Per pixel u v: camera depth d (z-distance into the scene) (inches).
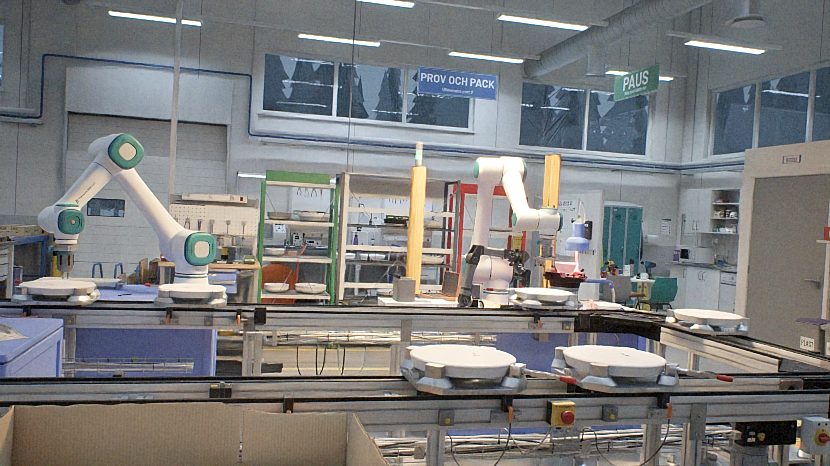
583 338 173.29
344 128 432.29
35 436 62.21
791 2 400.88
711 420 90.26
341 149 430.86
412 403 79.83
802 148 277.35
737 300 309.34
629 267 375.43
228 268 268.68
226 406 66.46
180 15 265.31
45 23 387.39
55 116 390.57
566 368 91.34
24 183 387.96
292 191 425.72
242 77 415.49
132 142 147.94
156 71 403.12
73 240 136.70
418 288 210.86
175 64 265.56
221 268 268.01
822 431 92.31
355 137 432.69
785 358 117.79
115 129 396.97
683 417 89.41
